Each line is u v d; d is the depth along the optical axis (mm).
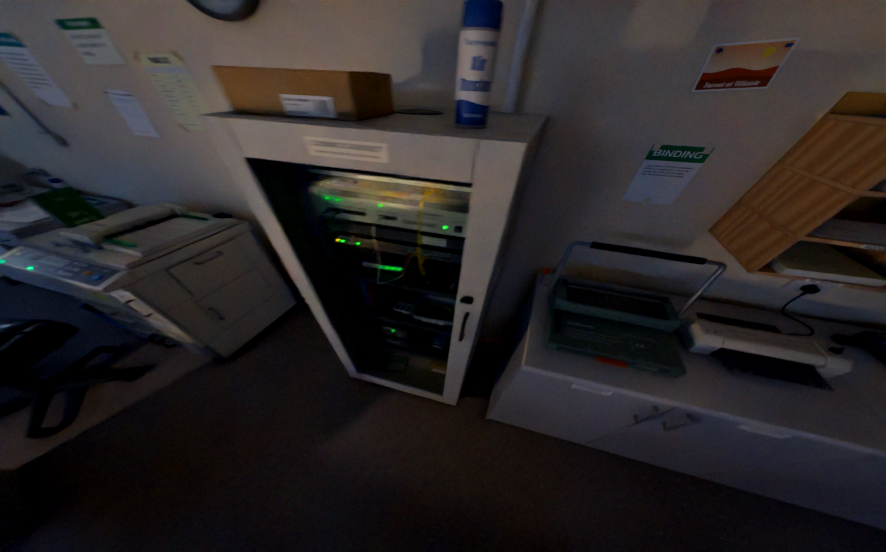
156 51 983
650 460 1206
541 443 1380
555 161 899
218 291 1445
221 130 546
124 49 1010
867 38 562
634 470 1297
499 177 465
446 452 1331
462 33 409
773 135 710
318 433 1380
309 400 1518
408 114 664
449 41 744
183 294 1289
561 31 673
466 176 479
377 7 732
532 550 1062
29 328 1250
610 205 958
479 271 649
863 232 648
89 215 1280
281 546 1045
